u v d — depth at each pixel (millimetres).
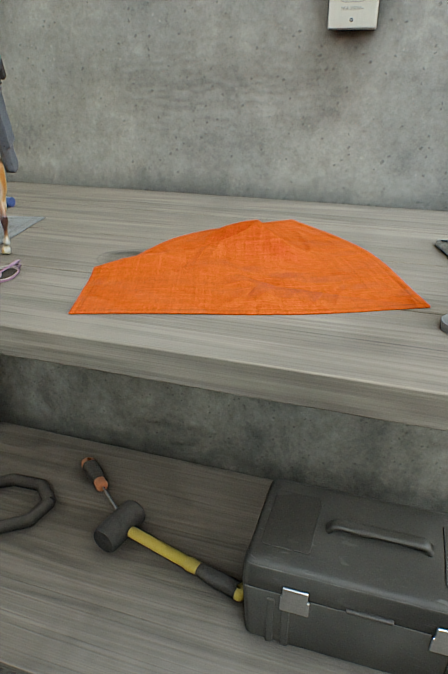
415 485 1176
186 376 467
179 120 996
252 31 895
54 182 1133
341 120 911
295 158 961
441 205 920
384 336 483
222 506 1176
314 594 813
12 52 1039
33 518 1115
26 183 1132
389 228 811
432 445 1121
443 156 887
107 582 1001
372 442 1163
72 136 1076
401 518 904
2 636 903
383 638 810
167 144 1023
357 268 644
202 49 931
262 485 1236
